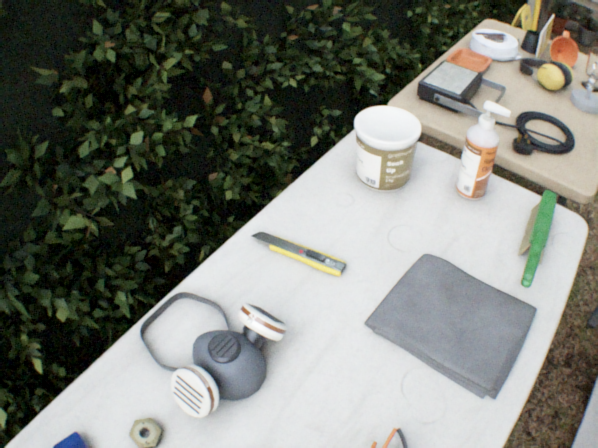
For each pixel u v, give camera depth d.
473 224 0.900
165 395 0.667
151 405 0.654
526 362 0.677
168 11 0.911
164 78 0.889
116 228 1.150
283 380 0.686
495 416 0.617
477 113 1.126
